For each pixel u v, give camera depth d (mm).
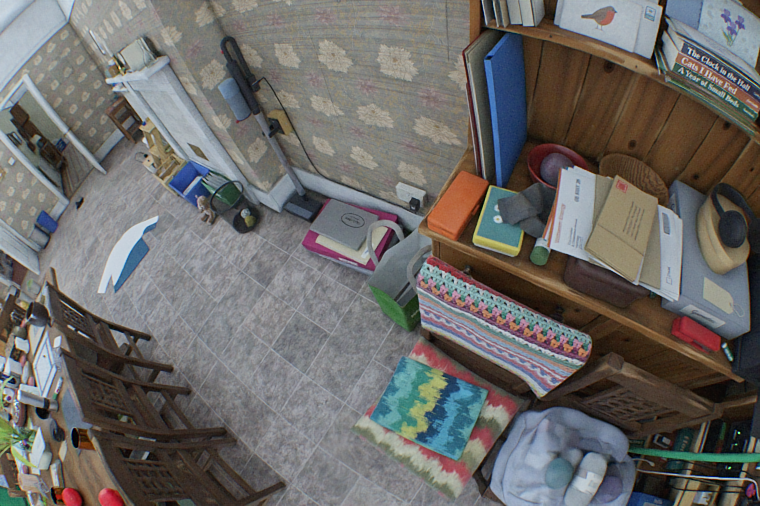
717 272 407
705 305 389
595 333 655
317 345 1460
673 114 445
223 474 1144
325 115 1255
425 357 898
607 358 486
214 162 1888
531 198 604
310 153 1618
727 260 367
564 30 412
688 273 430
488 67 430
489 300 561
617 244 442
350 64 931
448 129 970
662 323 462
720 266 393
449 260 784
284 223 1890
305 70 1060
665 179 578
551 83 598
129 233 2164
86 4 812
